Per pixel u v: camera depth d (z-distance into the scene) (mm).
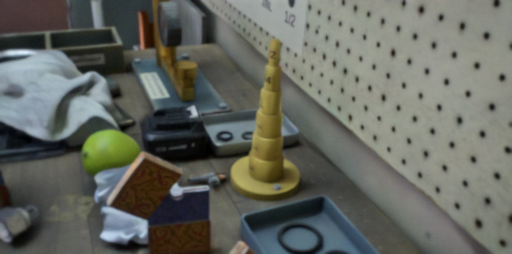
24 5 3006
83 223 517
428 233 494
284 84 770
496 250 385
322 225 527
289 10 663
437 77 417
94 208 540
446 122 415
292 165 614
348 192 588
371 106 517
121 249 485
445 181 428
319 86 618
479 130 382
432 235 488
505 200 369
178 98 775
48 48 823
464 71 387
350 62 542
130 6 1381
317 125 685
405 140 471
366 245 477
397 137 483
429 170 445
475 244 435
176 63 744
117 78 864
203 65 938
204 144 631
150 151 614
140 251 483
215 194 573
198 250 481
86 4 1332
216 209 548
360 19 511
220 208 550
